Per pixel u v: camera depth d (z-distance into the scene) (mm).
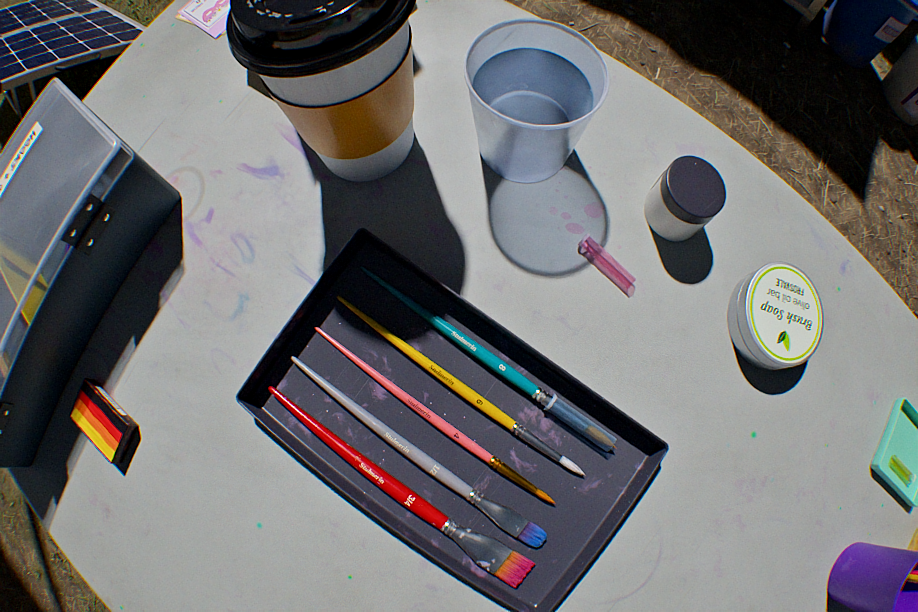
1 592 869
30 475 284
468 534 274
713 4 1268
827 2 1316
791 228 323
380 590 275
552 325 309
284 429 294
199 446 293
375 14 185
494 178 329
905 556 200
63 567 913
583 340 307
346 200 327
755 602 267
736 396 298
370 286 313
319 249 320
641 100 343
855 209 1121
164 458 291
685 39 1227
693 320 309
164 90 353
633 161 332
